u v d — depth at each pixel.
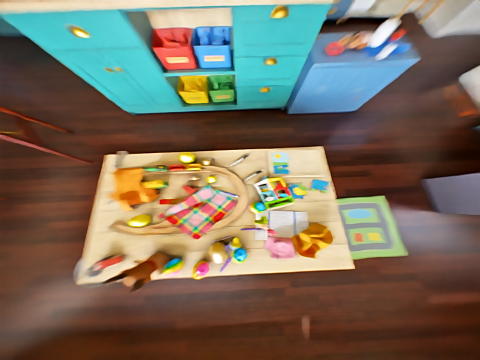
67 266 0.972
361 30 1.671
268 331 0.872
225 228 0.529
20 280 0.949
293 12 0.633
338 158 1.202
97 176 1.156
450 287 0.937
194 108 1.302
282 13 0.623
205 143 1.243
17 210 1.079
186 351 0.845
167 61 0.867
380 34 0.817
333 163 1.189
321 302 0.914
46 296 0.923
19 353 0.842
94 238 0.519
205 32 0.825
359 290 0.933
